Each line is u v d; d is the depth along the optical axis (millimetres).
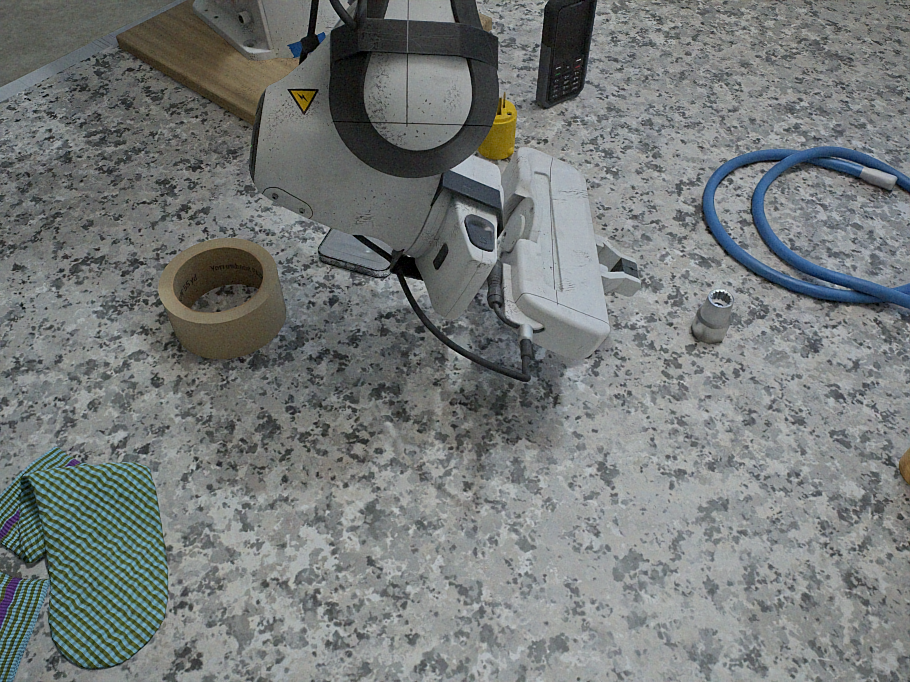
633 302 744
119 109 925
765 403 675
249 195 834
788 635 555
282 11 922
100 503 601
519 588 575
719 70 978
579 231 651
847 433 657
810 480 630
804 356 706
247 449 645
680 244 792
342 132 481
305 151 550
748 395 680
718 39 1021
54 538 583
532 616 563
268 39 943
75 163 865
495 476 631
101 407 670
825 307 741
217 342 683
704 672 539
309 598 570
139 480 607
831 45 1013
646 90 952
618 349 710
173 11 1025
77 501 597
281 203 579
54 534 584
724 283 760
